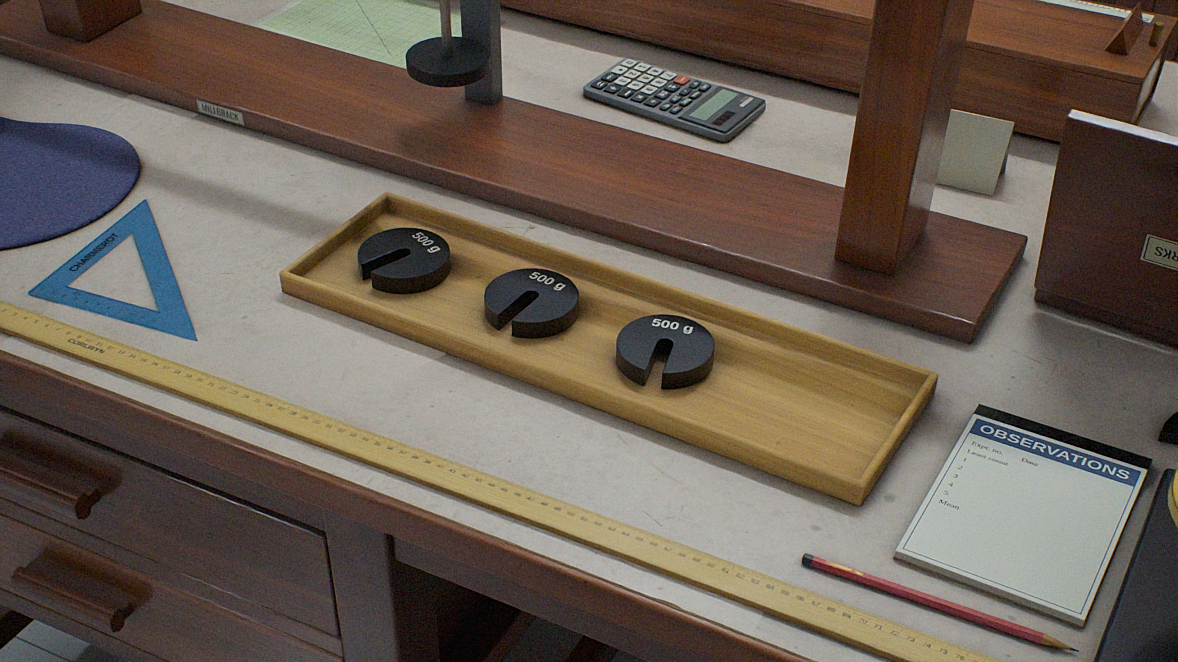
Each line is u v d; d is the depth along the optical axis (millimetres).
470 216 1292
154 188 1316
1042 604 952
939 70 1088
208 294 1199
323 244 1221
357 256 1233
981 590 969
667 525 1009
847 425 1082
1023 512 1014
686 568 971
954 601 962
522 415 1093
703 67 1505
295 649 1260
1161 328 1166
